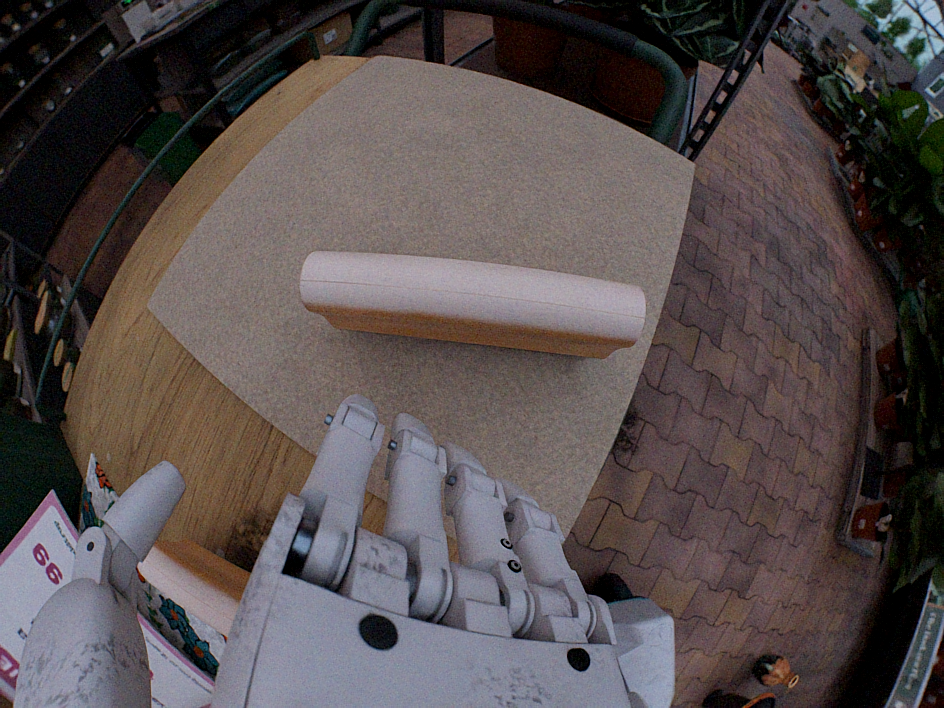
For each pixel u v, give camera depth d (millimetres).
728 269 1273
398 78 287
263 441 195
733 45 293
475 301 144
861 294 1345
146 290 219
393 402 202
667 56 233
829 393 1146
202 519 176
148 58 785
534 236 235
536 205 242
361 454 81
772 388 1139
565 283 145
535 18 254
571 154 260
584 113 278
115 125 1382
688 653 849
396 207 238
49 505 82
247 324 211
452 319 151
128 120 1497
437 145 256
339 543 53
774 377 1152
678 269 1252
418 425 120
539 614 61
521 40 525
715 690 764
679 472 1048
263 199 240
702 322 1197
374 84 284
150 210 1290
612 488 1032
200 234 231
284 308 215
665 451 1067
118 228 1266
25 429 111
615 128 275
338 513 59
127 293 218
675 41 322
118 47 905
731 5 214
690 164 269
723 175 1446
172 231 236
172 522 172
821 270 1343
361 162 250
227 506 181
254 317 213
